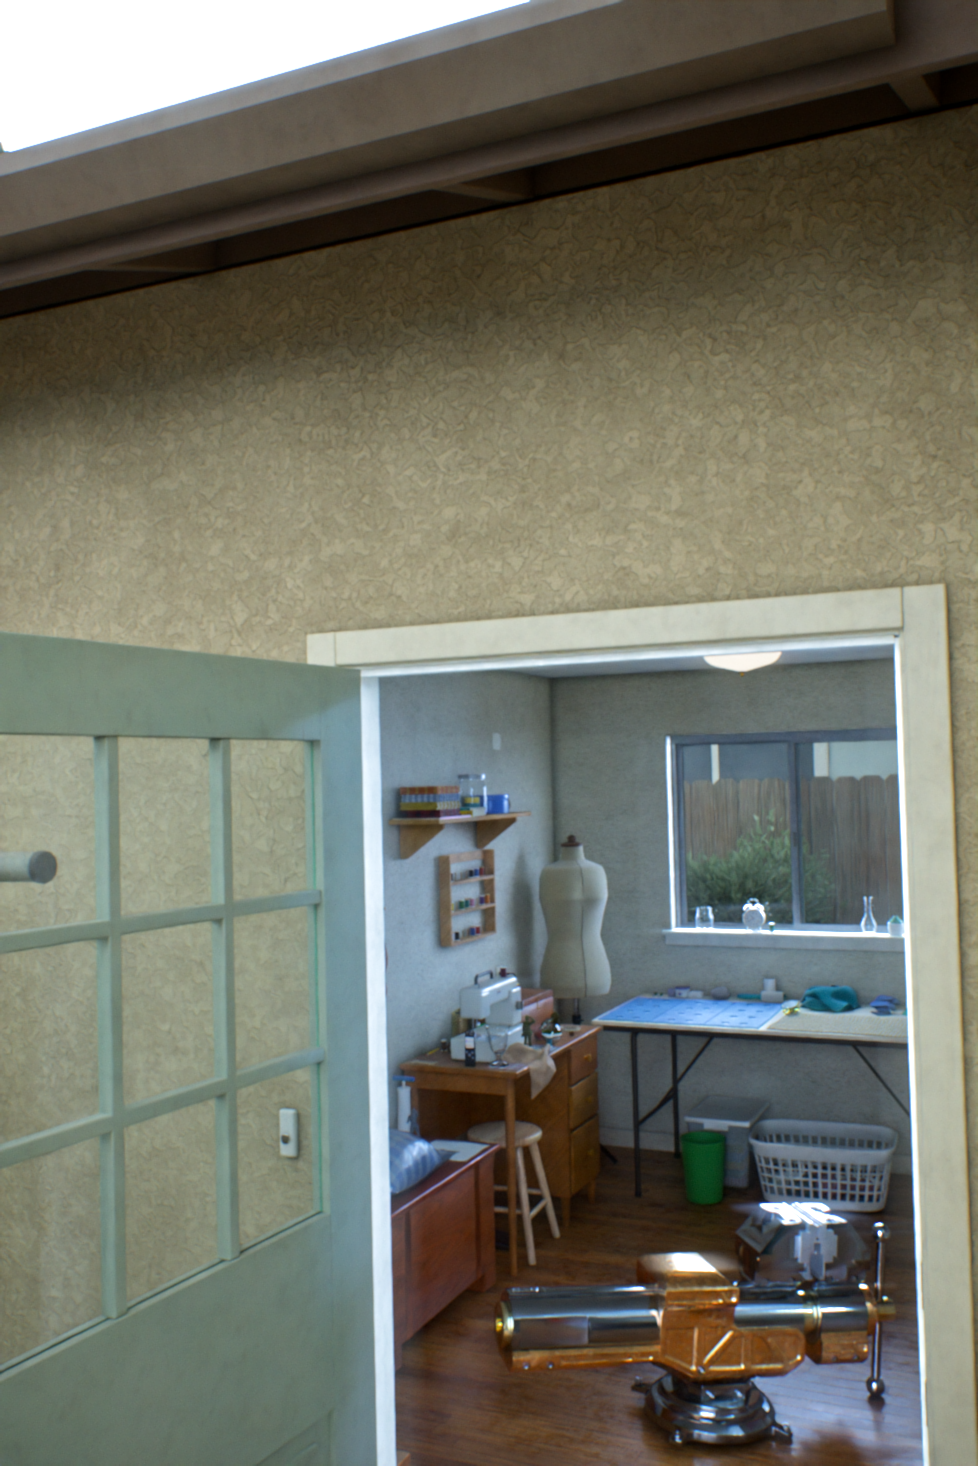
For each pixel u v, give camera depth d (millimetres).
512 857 6131
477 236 2109
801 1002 5939
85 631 2426
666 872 6387
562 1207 5318
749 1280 3726
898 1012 5730
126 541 2391
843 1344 3707
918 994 1791
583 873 6133
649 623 1961
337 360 2213
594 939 6174
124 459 2397
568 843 6196
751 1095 6192
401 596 2152
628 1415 3736
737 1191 5708
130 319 2398
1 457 2521
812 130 1889
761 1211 3816
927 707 1794
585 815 6567
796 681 6146
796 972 6117
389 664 2159
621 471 1999
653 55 1417
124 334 2403
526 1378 3982
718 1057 6261
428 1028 5285
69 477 2450
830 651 5557
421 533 2139
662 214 1980
